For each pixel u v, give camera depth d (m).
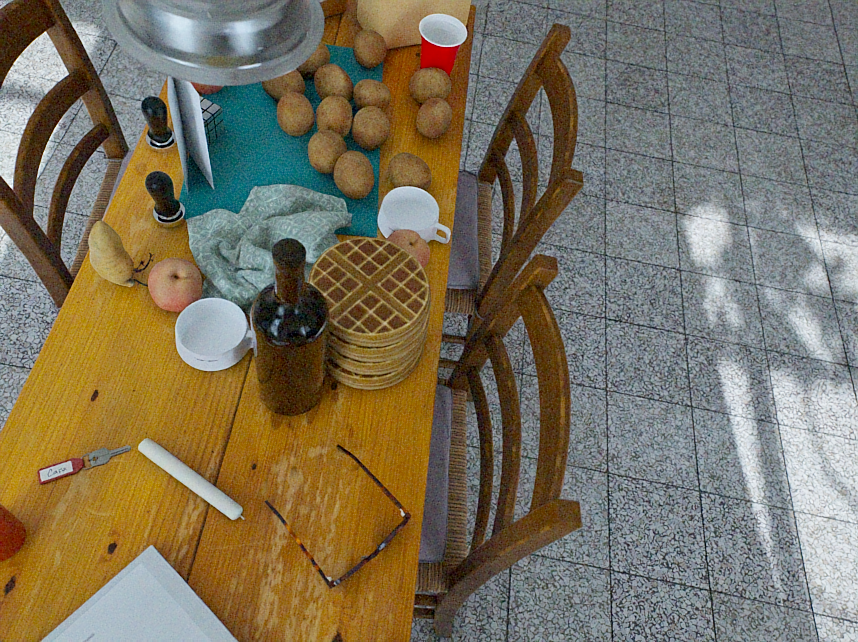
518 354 2.093
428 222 1.289
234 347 1.053
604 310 2.227
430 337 1.166
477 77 2.731
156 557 0.912
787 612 1.815
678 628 1.752
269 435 1.037
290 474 1.011
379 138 1.330
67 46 1.424
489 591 1.727
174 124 1.125
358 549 0.971
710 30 3.096
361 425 1.066
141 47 0.734
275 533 0.966
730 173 2.643
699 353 2.193
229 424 1.037
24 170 1.308
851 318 2.355
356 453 1.042
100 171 2.220
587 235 2.383
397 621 0.931
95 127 1.569
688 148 2.684
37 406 1.012
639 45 2.975
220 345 1.096
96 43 2.507
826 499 1.996
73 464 0.974
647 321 2.229
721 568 1.847
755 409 2.115
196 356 1.043
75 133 2.284
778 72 3.003
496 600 1.719
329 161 1.272
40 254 1.326
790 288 2.387
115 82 2.426
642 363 2.142
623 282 2.298
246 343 1.083
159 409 1.034
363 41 1.427
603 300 2.248
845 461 2.068
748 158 2.700
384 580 0.955
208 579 0.925
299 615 0.918
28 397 1.017
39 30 1.350
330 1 1.527
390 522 0.996
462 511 1.348
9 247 2.033
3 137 2.232
